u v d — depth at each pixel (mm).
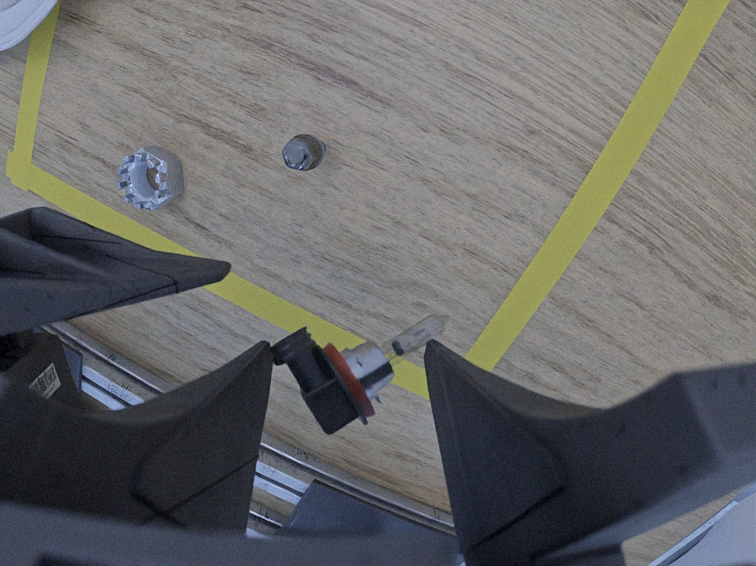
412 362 373
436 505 443
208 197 338
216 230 349
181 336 398
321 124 304
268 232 343
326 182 321
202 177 332
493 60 270
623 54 253
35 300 91
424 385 380
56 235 129
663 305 319
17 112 329
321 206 329
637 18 241
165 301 385
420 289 344
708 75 246
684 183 280
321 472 422
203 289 373
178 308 386
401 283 345
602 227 304
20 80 316
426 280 341
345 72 287
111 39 294
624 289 320
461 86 280
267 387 138
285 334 379
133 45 295
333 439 422
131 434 54
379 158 308
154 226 356
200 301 379
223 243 353
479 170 301
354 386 128
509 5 254
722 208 281
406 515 419
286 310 369
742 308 308
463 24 263
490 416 85
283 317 372
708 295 310
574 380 358
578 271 320
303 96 297
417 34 270
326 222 333
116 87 310
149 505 57
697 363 335
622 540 63
